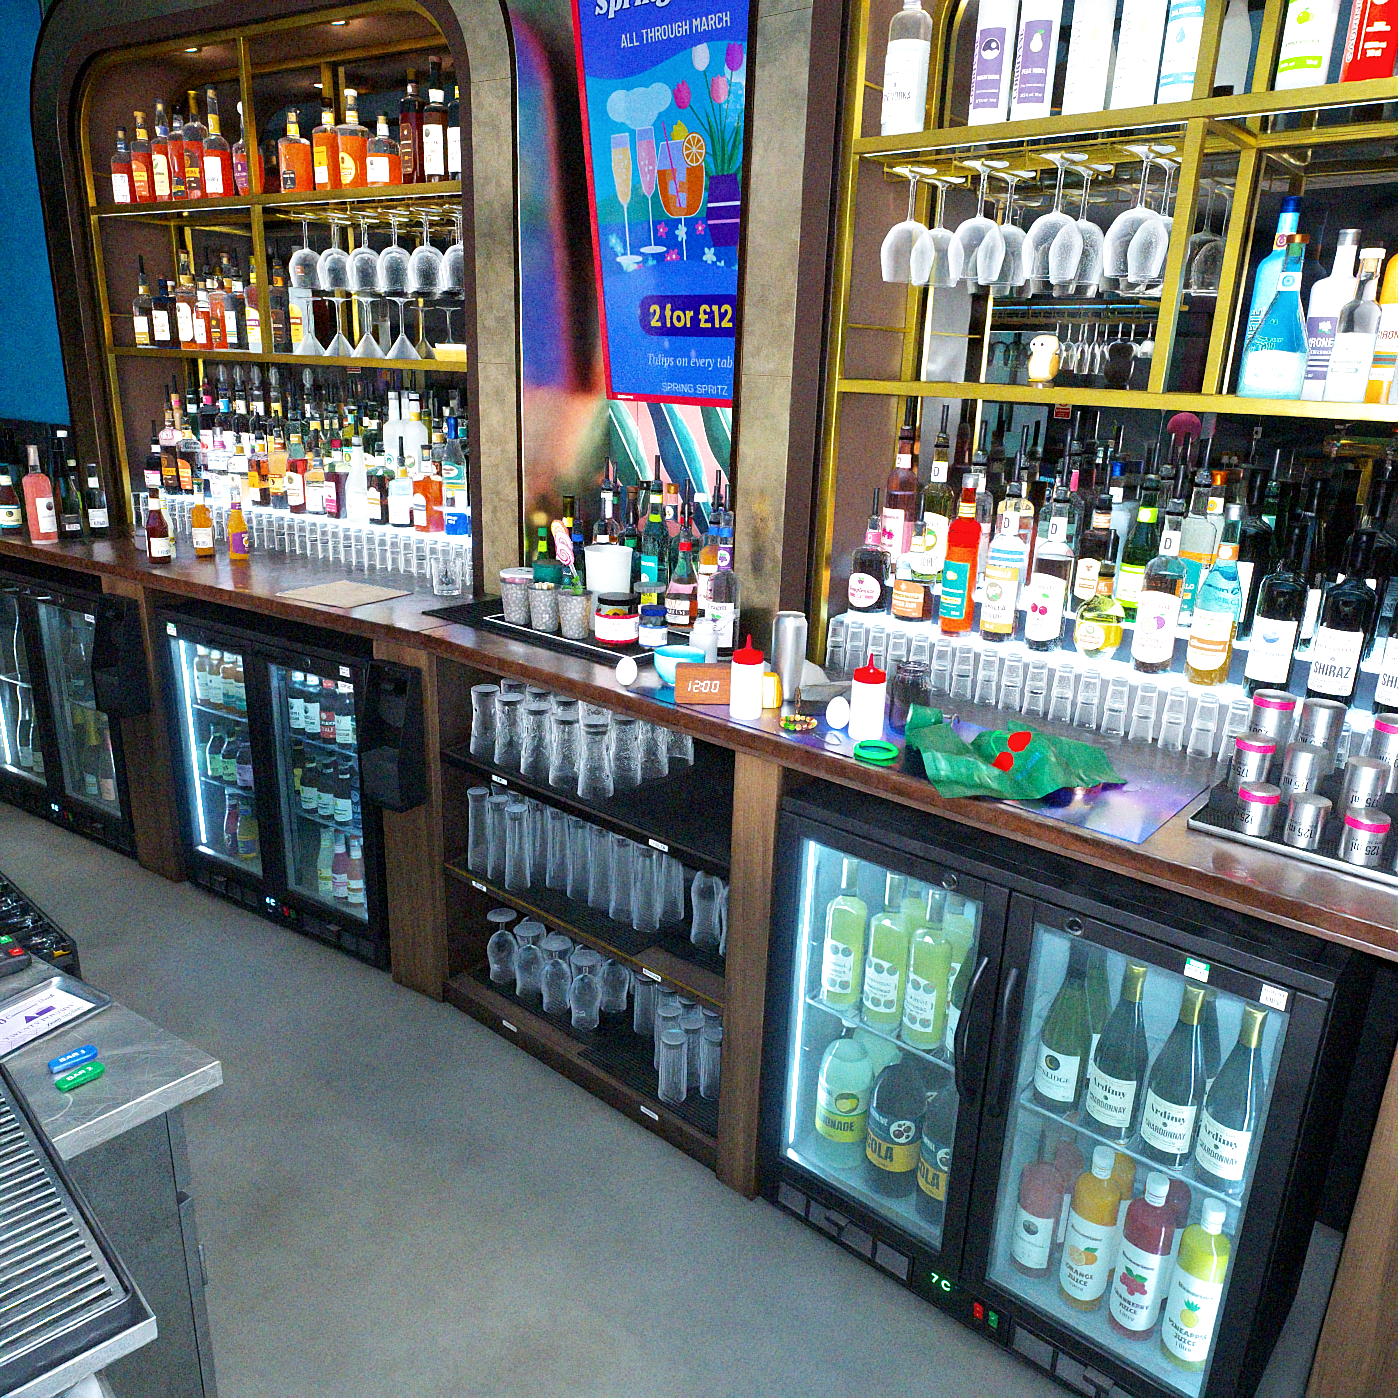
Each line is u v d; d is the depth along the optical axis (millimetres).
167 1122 1231
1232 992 1497
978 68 1952
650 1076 2515
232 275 3399
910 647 2285
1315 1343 1956
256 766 3076
